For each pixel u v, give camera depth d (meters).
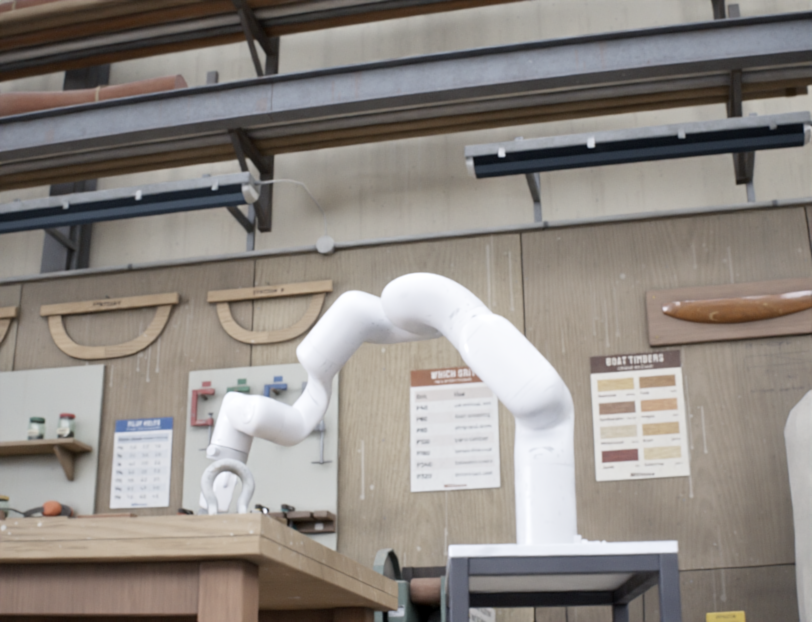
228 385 4.749
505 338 1.848
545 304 4.568
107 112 4.193
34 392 4.956
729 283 4.420
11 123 4.288
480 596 2.010
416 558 4.353
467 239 4.739
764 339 4.316
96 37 5.238
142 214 4.645
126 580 1.756
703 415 4.277
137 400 4.849
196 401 4.715
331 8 5.025
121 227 5.439
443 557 4.330
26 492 4.805
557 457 1.839
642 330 4.440
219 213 5.336
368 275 4.789
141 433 4.789
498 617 4.208
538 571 1.599
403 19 5.452
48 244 5.238
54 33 5.183
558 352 4.491
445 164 5.136
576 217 4.914
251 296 4.844
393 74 3.955
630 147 4.184
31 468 4.837
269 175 5.083
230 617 1.688
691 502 4.182
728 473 4.184
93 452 4.793
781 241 4.425
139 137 4.133
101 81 5.737
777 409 4.218
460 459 4.436
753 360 4.299
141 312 4.985
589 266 4.577
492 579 1.843
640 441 4.297
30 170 5.174
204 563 1.725
